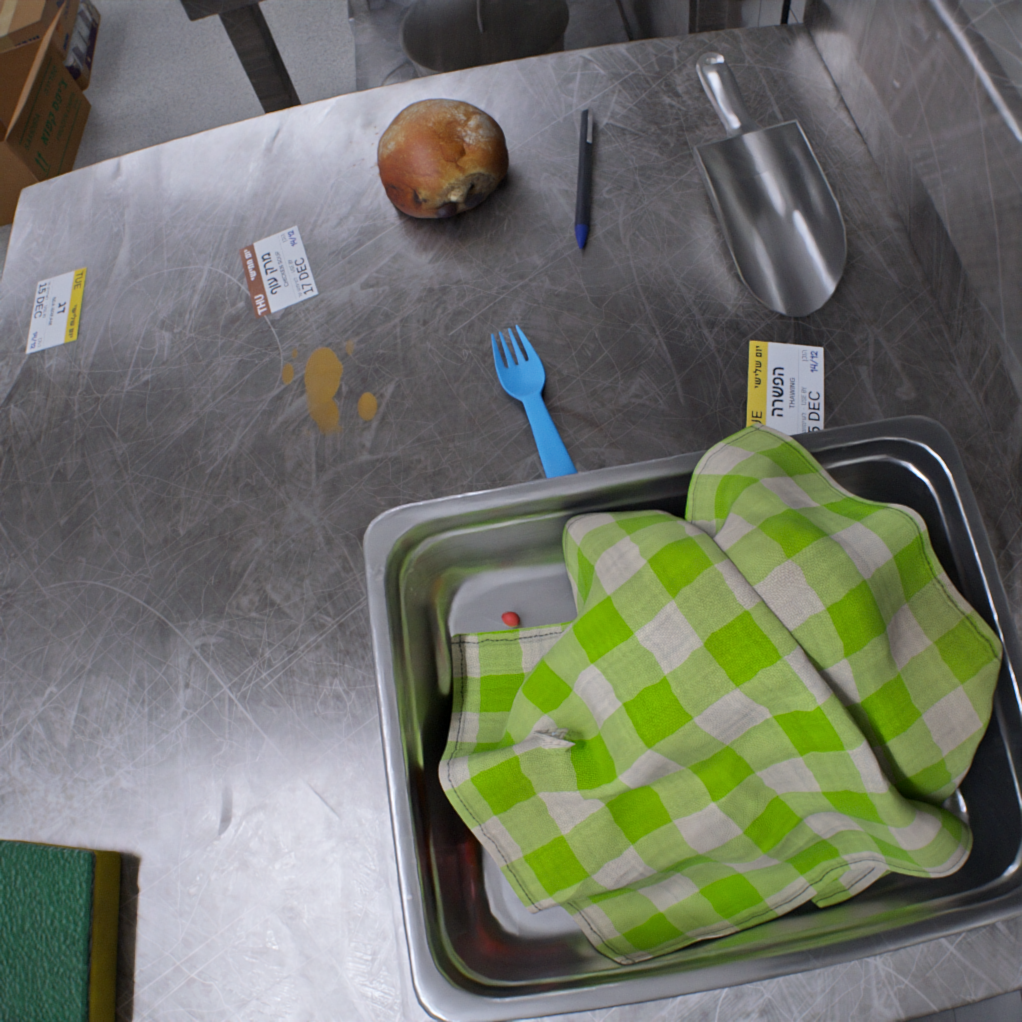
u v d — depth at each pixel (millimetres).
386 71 1707
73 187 696
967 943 416
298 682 512
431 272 608
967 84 128
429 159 582
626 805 391
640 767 369
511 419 559
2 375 627
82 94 2027
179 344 613
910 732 363
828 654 350
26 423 606
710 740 359
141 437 588
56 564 560
